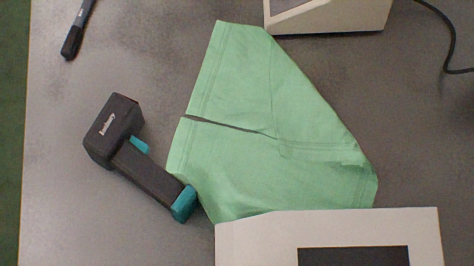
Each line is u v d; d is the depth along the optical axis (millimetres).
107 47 999
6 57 2022
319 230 731
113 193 916
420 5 1012
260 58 984
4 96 1975
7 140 1923
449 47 985
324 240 727
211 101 960
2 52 2029
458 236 882
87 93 972
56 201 913
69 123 956
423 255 718
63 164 933
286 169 919
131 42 1001
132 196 913
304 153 925
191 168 923
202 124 948
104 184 921
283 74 963
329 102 957
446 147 928
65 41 988
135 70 984
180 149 934
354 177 913
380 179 913
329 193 905
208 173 920
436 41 989
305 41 995
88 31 1010
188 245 886
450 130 937
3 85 1988
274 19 959
